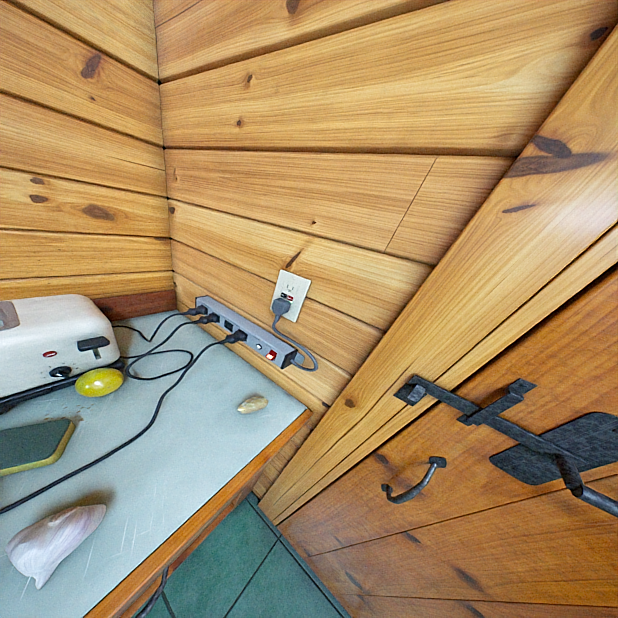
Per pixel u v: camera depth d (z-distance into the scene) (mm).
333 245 302
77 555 226
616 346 164
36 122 345
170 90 400
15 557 194
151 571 226
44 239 427
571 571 236
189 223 511
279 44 260
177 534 254
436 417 272
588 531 214
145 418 372
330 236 300
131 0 340
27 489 264
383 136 225
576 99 140
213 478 312
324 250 313
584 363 177
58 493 266
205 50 325
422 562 377
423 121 203
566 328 177
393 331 269
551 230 165
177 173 474
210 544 734
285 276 370
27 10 292
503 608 306
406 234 243
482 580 312
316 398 440
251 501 863
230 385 476
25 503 253
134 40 364
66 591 205
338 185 270
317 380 417
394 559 423
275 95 282
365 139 236
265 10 255
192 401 421
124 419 364
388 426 323
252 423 403
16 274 428
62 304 379
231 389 467
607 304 160
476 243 194
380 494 385
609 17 135
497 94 171
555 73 153
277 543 768
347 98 234
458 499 292
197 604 621
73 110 363
